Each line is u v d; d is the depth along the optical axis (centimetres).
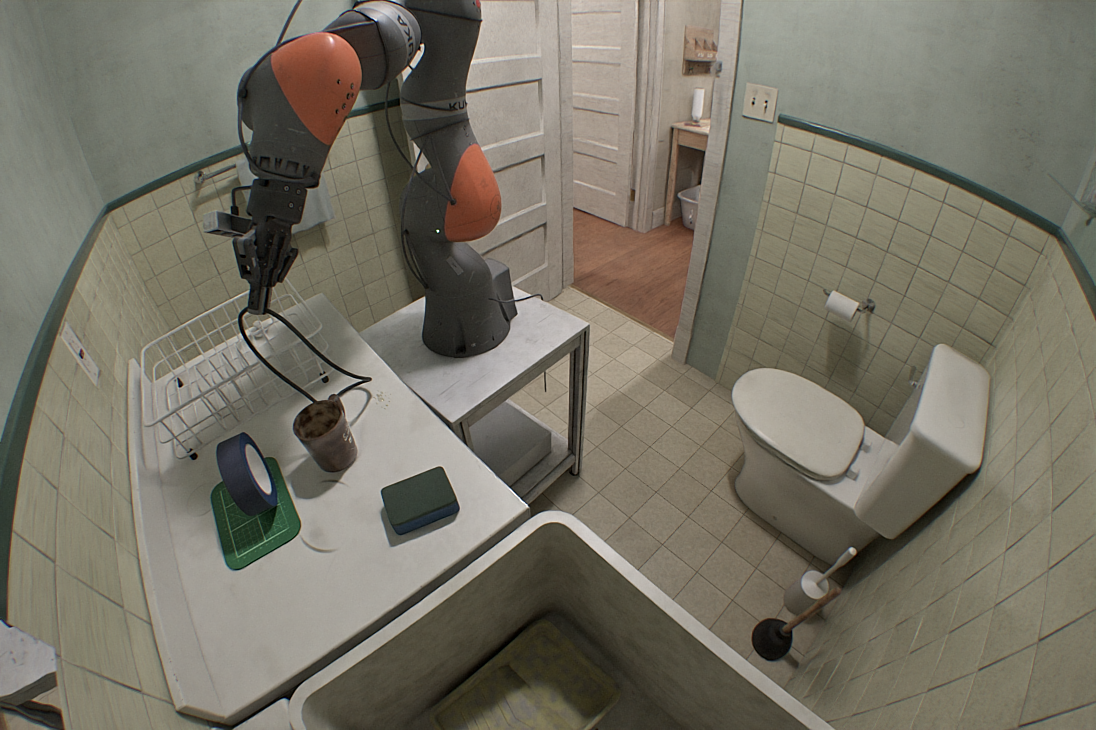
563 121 193.8
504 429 150.3
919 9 66.4
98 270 75.6
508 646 67.9
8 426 27.4
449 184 83.6
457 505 57.5
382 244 185.0
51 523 28.5
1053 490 36.5
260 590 49.2
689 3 221.9
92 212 84.2
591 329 230.4
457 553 54.0
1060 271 58.4
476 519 57.6
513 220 198.6
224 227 47.3
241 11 97.5
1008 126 64.7
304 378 80.2
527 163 189.0
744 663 41.2
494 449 144.1
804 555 132.4
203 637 43.4
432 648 53.6
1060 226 63.8
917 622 57.0
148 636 35.1
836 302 124.6
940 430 74.2
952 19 61.1
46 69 58.5
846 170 109.2
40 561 24.0
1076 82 43.3
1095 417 32.0
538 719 60.7
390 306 204.9
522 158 183.7
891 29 75.7
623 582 51.7
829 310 128.0
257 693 39.2
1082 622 19.3
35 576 22.3
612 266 279.3
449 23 63.7
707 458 166.7
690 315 189.6
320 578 51.0
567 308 245.4
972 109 70.6
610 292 256.2
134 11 74.0
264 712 37.7
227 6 93.5
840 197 115.3
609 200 320.0
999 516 49.9
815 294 139.0
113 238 97.4
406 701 57.1
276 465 64.3
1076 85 43.7
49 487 30.9
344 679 43.2
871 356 131.3
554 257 235.1
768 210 137.7
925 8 64.9
